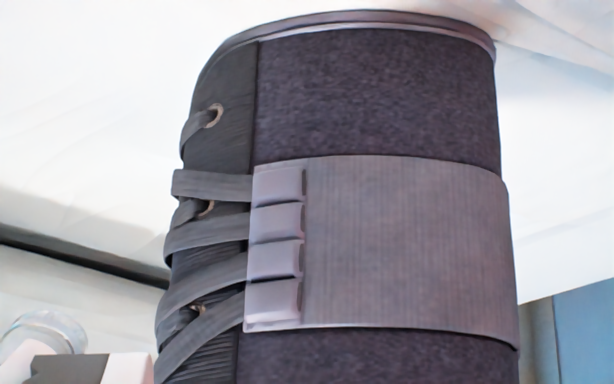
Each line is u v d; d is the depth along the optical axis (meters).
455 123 0.300
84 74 0.354
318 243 0.277
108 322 0.455
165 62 0.346
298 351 0.264
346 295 0.268
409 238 0.276
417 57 0.310
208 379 0.270
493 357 0.267
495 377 0.265
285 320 0.267
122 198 0.442
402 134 0.295
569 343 1.566
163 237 0.478
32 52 0.342
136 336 0.460
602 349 1.519
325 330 0.266
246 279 0.277
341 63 0.308
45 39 0.335
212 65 0.330
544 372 1.576
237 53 0.324
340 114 0.298
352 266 0.272
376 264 0.272
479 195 0.289
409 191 0.284
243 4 0.316
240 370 0.267
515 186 0.423
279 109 0.305
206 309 0.282
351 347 0.261
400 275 0.270
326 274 0.271
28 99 0.370
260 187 0.288
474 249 0.279
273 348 0.266
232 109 0.313
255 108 0.310
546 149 0.394
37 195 0.441
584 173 0.411
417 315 0.265
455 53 0.314
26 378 0.152
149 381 0.149
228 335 0.273
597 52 0.335
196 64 0.347
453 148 0.296
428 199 0.283
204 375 0.271
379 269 0.271
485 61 0.320
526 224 0.456
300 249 0.275
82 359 0.147
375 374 0.257
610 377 1.491
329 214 0.281
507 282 0.281
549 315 1.610
